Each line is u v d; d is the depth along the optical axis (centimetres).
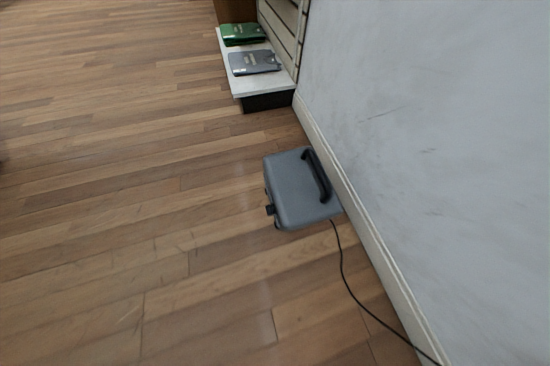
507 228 16.6
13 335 33.6
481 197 18.1
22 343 33.1
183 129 64.7
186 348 34.0
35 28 109.4
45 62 87.2
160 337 34.7
